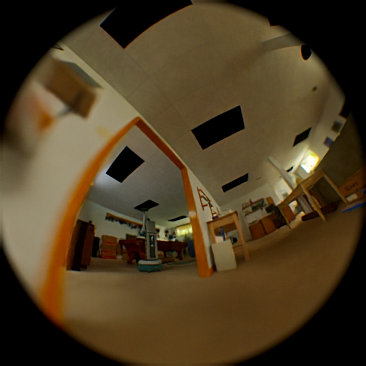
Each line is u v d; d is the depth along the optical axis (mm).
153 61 641
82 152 354
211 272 946
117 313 193
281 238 1097
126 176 2388
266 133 1693
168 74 836
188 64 725
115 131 660
